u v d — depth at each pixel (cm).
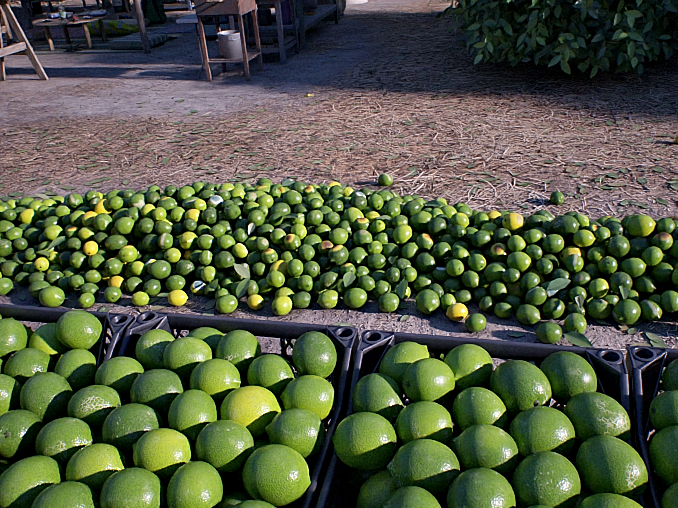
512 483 69.5
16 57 670.1
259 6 920.0
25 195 316.1
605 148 321.2
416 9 790.7
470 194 281.9
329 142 356.5
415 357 87.0
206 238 226.2
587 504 65.2
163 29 773.6
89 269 235.1
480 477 66.4
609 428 74.7
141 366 91.7
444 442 76.7
